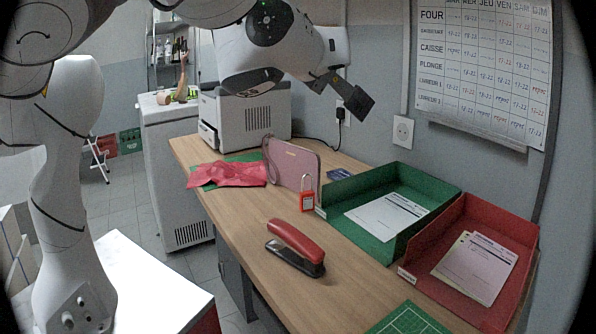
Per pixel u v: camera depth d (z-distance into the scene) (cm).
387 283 49.4
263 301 55.4
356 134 107.2
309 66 46.9
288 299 47.0
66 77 28.1
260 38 37.0
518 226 53.4
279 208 75.7
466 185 70.3
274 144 86.1
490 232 59.5
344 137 113.4
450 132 72.8
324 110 121.3
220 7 22.3
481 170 65.4
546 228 48.0
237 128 113.1
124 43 352.2
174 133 158.3
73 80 29.0
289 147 81.5
